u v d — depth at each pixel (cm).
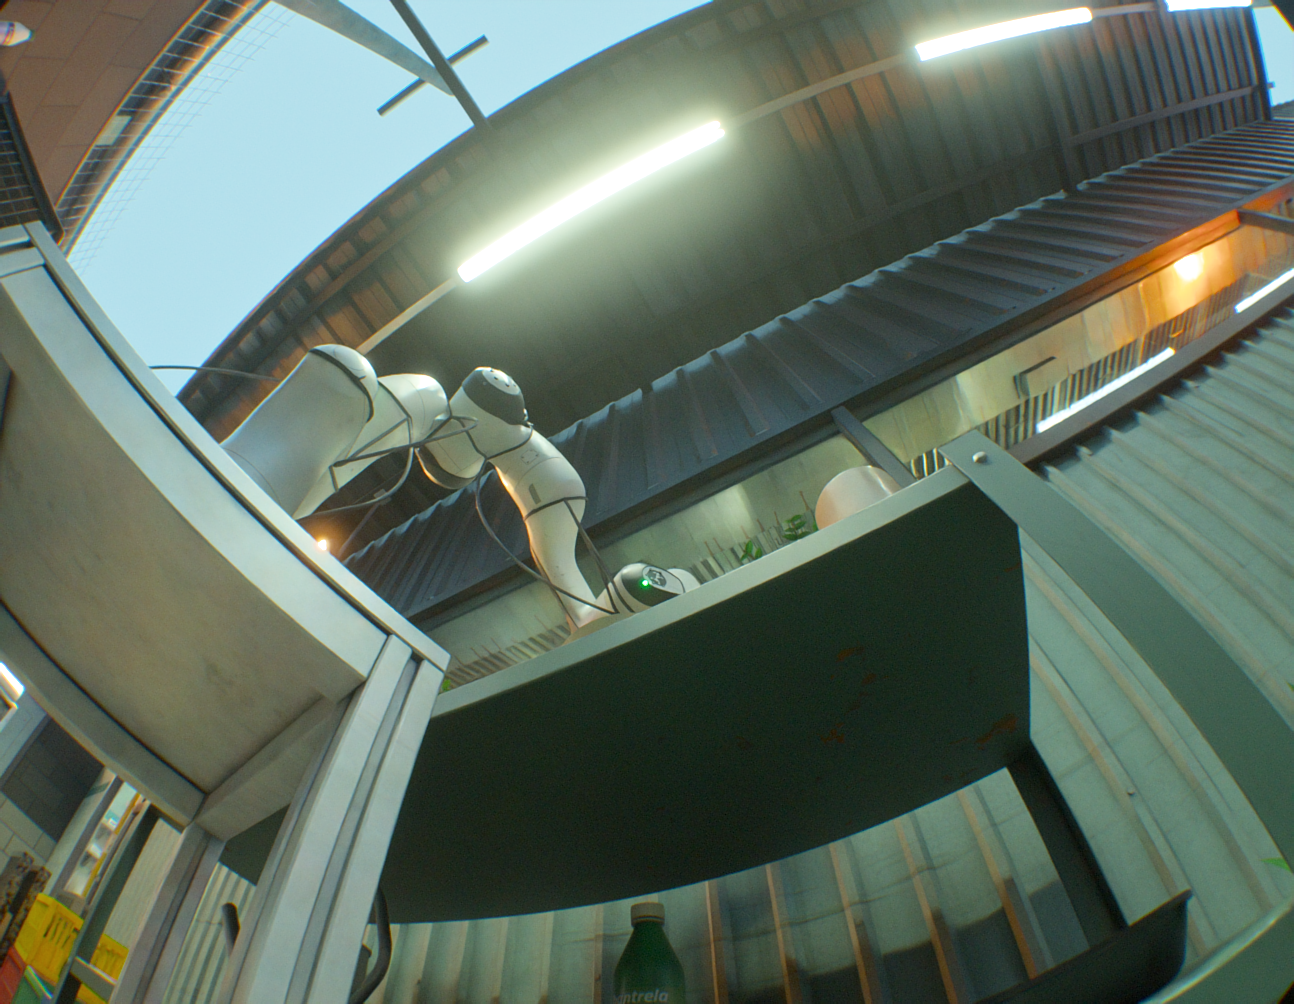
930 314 174.2
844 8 167.4
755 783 48.2
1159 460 73.0
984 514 34.4
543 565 89.0
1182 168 167.9
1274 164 117.1
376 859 19.2
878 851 57.6
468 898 63.2
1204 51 142.4
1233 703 12.8
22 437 21.9
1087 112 186.4
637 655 39.6
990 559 36.3
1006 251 192.4
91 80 85.4
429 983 66.7
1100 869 33.2
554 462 88.4
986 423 182.8
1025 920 39.4
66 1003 26.5
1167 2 113.0
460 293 238.9
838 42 180.2
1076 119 189.9
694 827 52.1
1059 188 214.1
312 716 29.7
